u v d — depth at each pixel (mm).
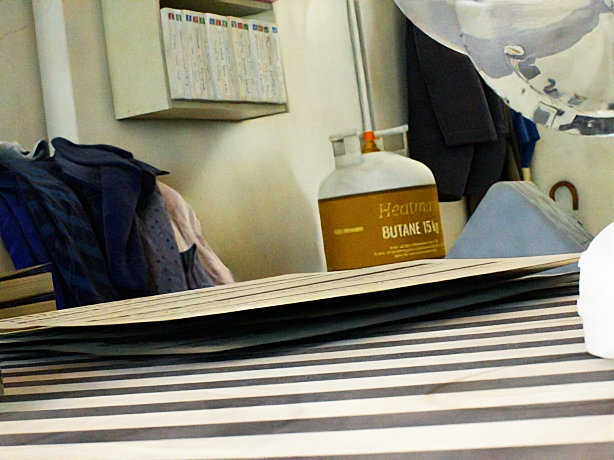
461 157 4030
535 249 2314
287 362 296
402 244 3223
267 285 464
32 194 2004
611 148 4940
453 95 3926
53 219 1995
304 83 3536
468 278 416
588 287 211
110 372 332
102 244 2095
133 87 2734
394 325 362
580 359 222
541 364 223
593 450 139
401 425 176
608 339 205
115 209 2099
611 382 187
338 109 3698
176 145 2958
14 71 2607
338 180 3270
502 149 4101
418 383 220
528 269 410
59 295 1943
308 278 471
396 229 3222
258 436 183
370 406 199
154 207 2255
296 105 3482
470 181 4128
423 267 430
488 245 2341
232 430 193
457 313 369
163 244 2218
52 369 368
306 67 3557
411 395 205
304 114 3515
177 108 2748
